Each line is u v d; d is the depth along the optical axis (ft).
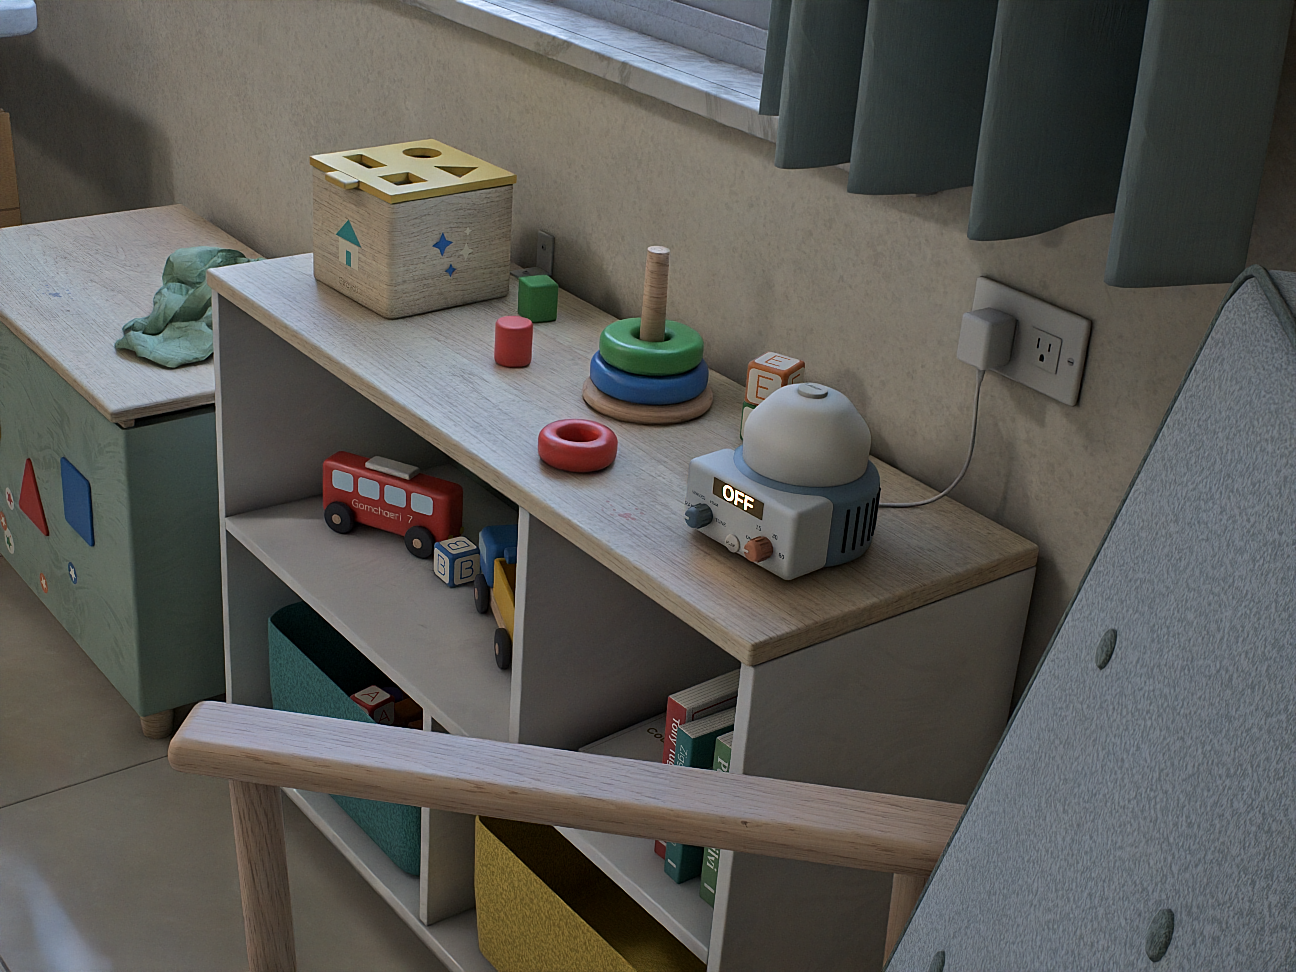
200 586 7.152
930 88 4.253
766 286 5.635
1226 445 2.680
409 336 5.937
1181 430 2.927
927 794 5.022
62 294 7.602
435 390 5.545
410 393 5.511
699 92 5.547
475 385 5.603
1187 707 2.458
